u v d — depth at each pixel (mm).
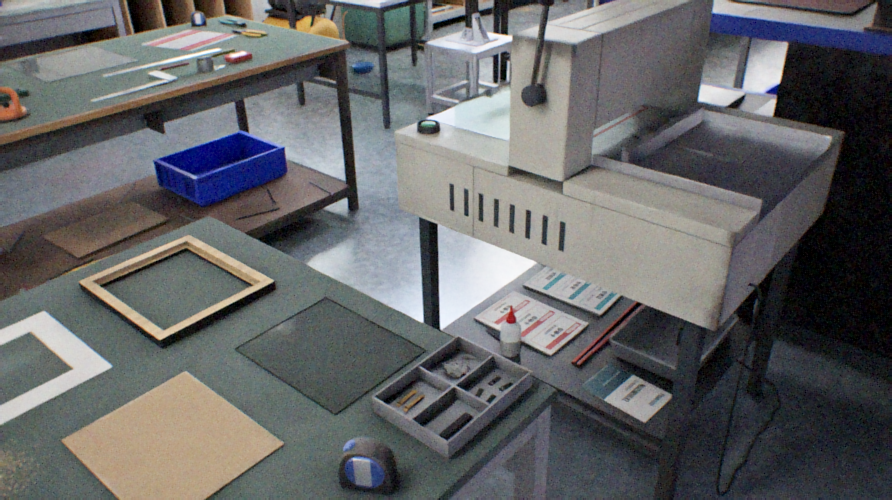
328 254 3251
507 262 3165
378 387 1154
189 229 1630
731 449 2193
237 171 3435
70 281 1447
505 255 3217
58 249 3044
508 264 3150
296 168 3740
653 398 2033
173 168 3385
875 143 2169
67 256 2992
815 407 2345
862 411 2325
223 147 3745
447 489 974
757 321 2757
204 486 981
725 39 6408
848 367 2515
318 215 3585
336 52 3217
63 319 1333
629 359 2163
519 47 1647
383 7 4264
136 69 2903
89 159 4261
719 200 1614
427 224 2121
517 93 1701
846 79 2154
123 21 4547
